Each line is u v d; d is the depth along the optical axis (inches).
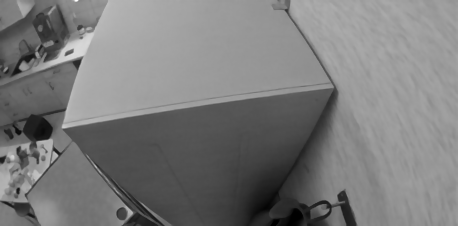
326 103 17.85
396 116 10.70
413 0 7.46
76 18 85.60
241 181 28.53
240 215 47.64
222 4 22.96
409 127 9.70
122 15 22.55
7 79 74.99
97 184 42.93
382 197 12.24
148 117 15.19
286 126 19.55
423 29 7.45
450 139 6.81
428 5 6.63
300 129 20.49
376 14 10.57
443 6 5.76
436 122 7.70
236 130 18.56
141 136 16.84
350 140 15.93
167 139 17.81
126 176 22.21
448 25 5.84
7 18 58.33
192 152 20.22
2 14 55.33
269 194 37.03
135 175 22.31
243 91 15.96
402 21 8.72
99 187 42.58
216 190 30.03
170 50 18.52
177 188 26.88
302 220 21.73
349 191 16.46
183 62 17.64
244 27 20.36
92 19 89.23
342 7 13.69
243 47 18.66
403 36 8.97
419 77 8.49
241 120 17.53
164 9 22.67
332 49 16.43
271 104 16.58
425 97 8.29
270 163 25.64
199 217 42.39
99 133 15.52
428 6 6.65
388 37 10.15
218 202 35.31
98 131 15.30
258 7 22.65
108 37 20.17
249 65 17.43
